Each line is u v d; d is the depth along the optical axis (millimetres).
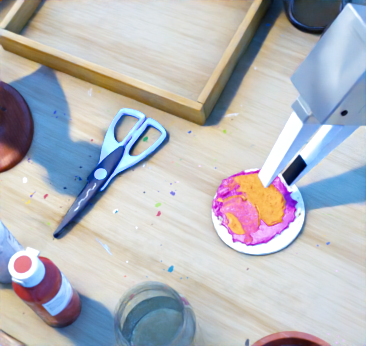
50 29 934
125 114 867
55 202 833
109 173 827
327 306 745
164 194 821
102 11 936
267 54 884
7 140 861
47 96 897
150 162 840
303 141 710
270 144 832
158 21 918
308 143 754
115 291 779
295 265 767
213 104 856
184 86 872
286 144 712
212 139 844
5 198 843
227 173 823
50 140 869
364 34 620
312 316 742
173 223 804
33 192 842
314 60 662
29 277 662
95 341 758
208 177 823
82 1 947
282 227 777
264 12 901
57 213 827
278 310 749
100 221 816
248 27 867
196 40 899
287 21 902
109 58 903
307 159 756
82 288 785
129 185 831
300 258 770
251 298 758
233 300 759
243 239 777
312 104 665
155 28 914
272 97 858
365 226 776
